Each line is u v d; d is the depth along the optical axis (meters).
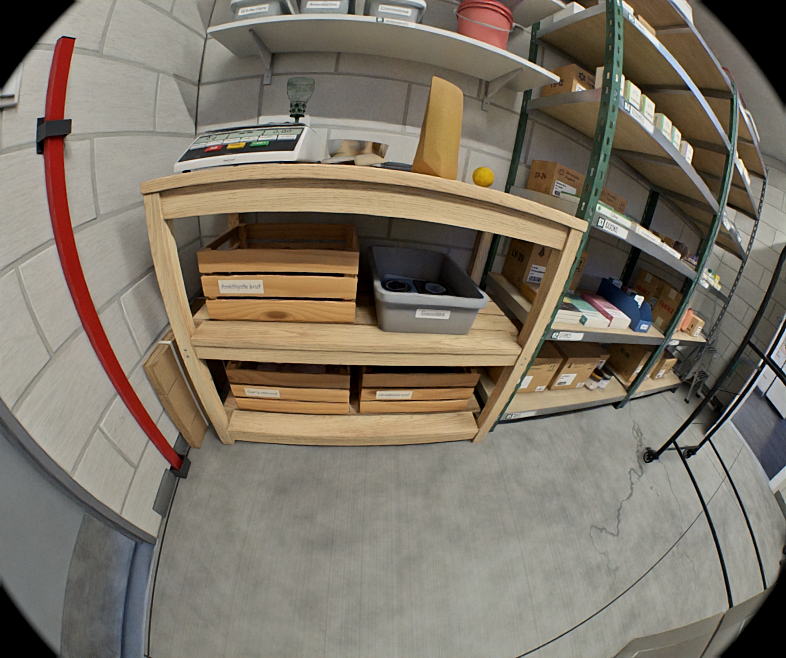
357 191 0.441
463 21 0.402
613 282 1.004
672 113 0.457
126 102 0.268
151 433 0.546
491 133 0.765
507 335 0.770
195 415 0.774
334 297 0.648
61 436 0.243
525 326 0.708
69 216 0.231
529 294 0.885
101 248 0.365
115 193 0.364
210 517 0.594
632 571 0.466
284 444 0.877
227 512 0.625
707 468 0.762
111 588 0.236
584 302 0.925
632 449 0.955
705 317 1.453
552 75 0.443
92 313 0.343
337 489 0.773
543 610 0.442
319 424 0.874
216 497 0.654
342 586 0.521
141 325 0.557
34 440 0.170
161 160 0.500
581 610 0.409
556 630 0.374
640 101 0.374
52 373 0.242
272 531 0.616
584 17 0.254
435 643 0.395
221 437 0.797
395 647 0.384
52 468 0.197
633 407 1.220
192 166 0.393
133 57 0.198
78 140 0.191
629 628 0.283
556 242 0.537
